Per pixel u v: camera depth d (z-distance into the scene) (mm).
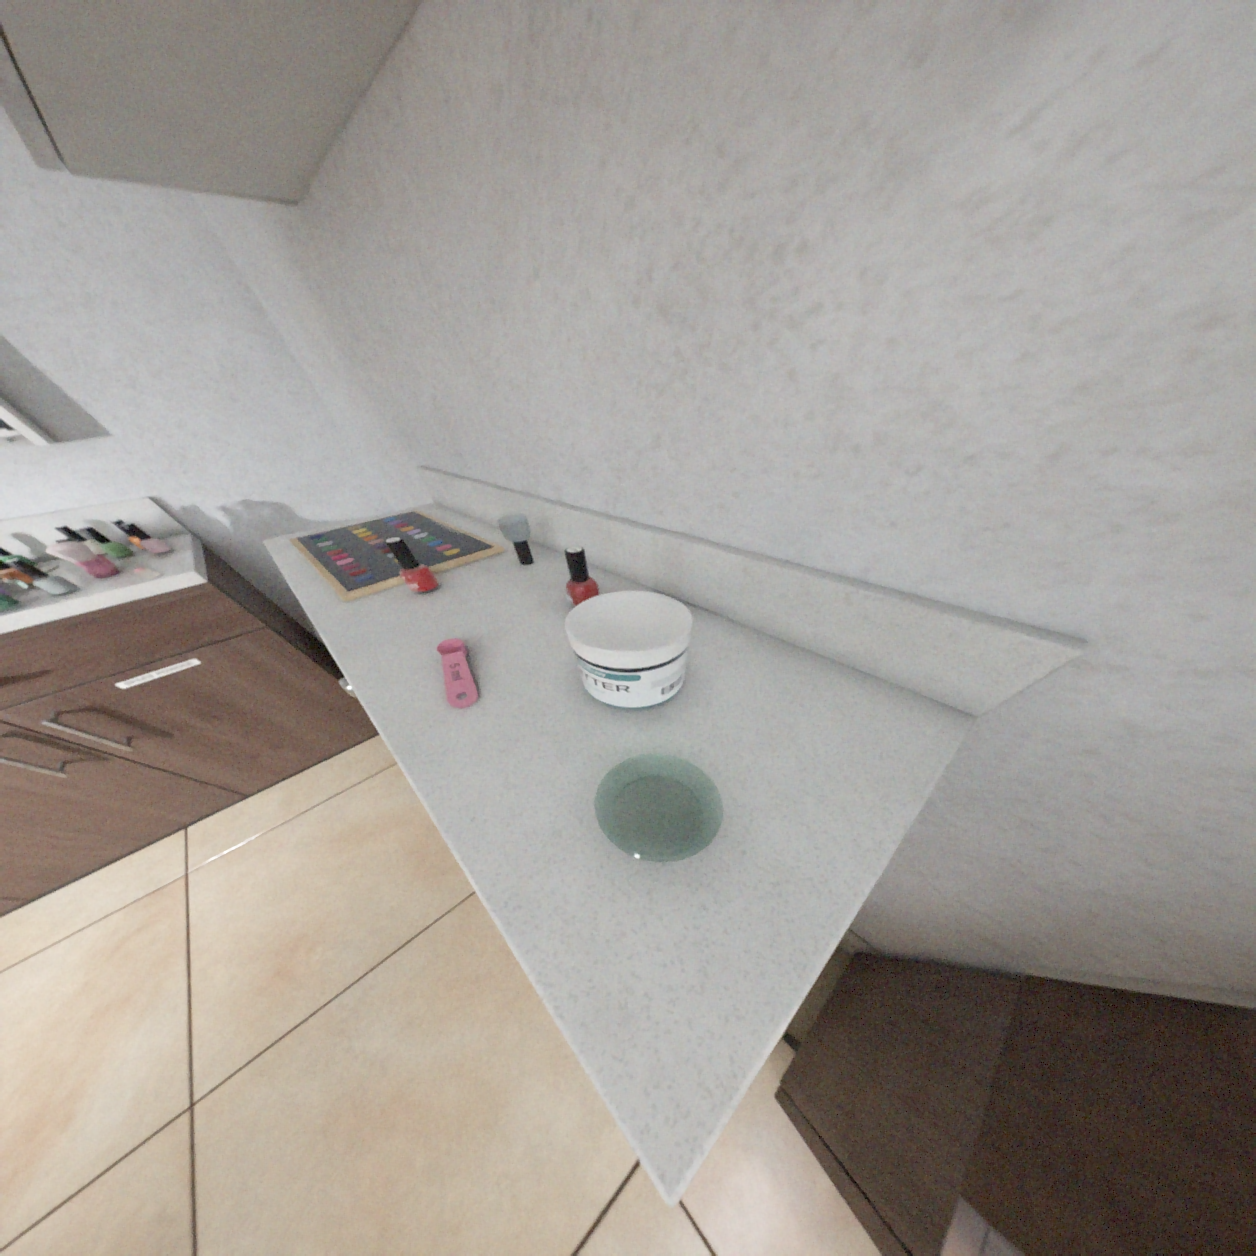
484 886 166
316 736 1009
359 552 487
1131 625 165
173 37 212
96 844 822
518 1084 607
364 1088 613
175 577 635
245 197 388
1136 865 232
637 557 362
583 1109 583
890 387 170
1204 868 207
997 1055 325
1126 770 203
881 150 132
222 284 676
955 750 209
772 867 165
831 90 132
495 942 762
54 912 852
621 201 197
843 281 159
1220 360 114
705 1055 121
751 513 262
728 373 214
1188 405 123
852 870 163
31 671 600
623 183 191
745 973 137
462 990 704
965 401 157
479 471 520
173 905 851
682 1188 102
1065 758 221
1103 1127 238
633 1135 110
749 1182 523
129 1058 656
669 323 219
